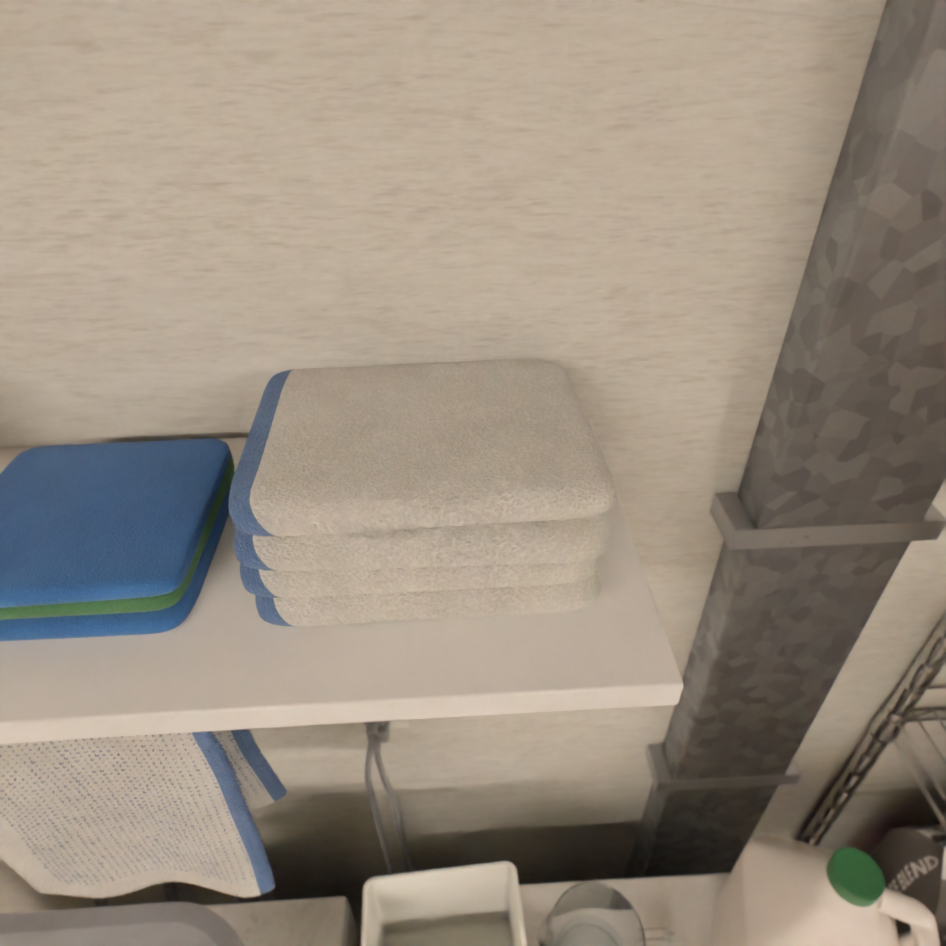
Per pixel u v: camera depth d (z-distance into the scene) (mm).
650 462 583
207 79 388
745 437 571
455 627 379
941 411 498
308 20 373
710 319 499
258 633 379
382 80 392
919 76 358
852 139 411
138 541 389
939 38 348
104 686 353
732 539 572
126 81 387
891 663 793
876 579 616
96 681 355
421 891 738
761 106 411
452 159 421
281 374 437
